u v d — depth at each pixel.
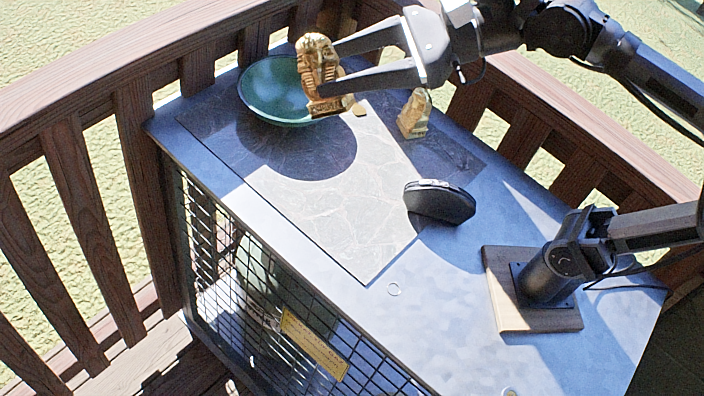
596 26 0.476
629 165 0.813
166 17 0.799
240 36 0.908
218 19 0.818
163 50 0.759
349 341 1.537
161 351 1.404
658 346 0.948
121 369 1.345
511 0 0.518
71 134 0.716
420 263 0.776
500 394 0.671
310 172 0.835
